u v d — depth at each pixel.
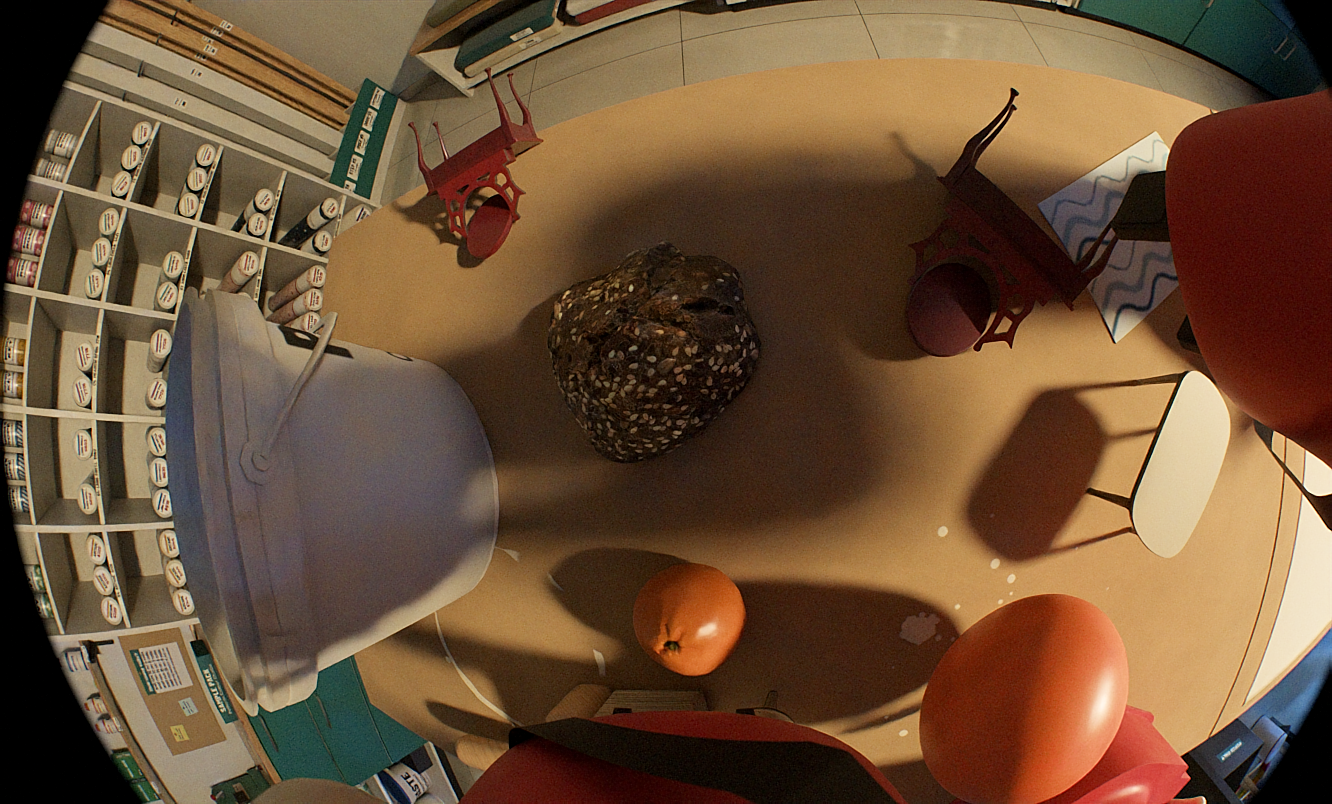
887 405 0.204
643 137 0.254
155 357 0.535
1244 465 0.117
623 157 0.257
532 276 0.269
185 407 0.153
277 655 0.090
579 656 0.242
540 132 0.281
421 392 0.230
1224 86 0.477
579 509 0.248
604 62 1.245
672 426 0.207
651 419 0.203
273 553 0.098
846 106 0.218
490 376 0.274
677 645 0.174
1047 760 0.068
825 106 0.221
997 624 0.123
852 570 0.202
